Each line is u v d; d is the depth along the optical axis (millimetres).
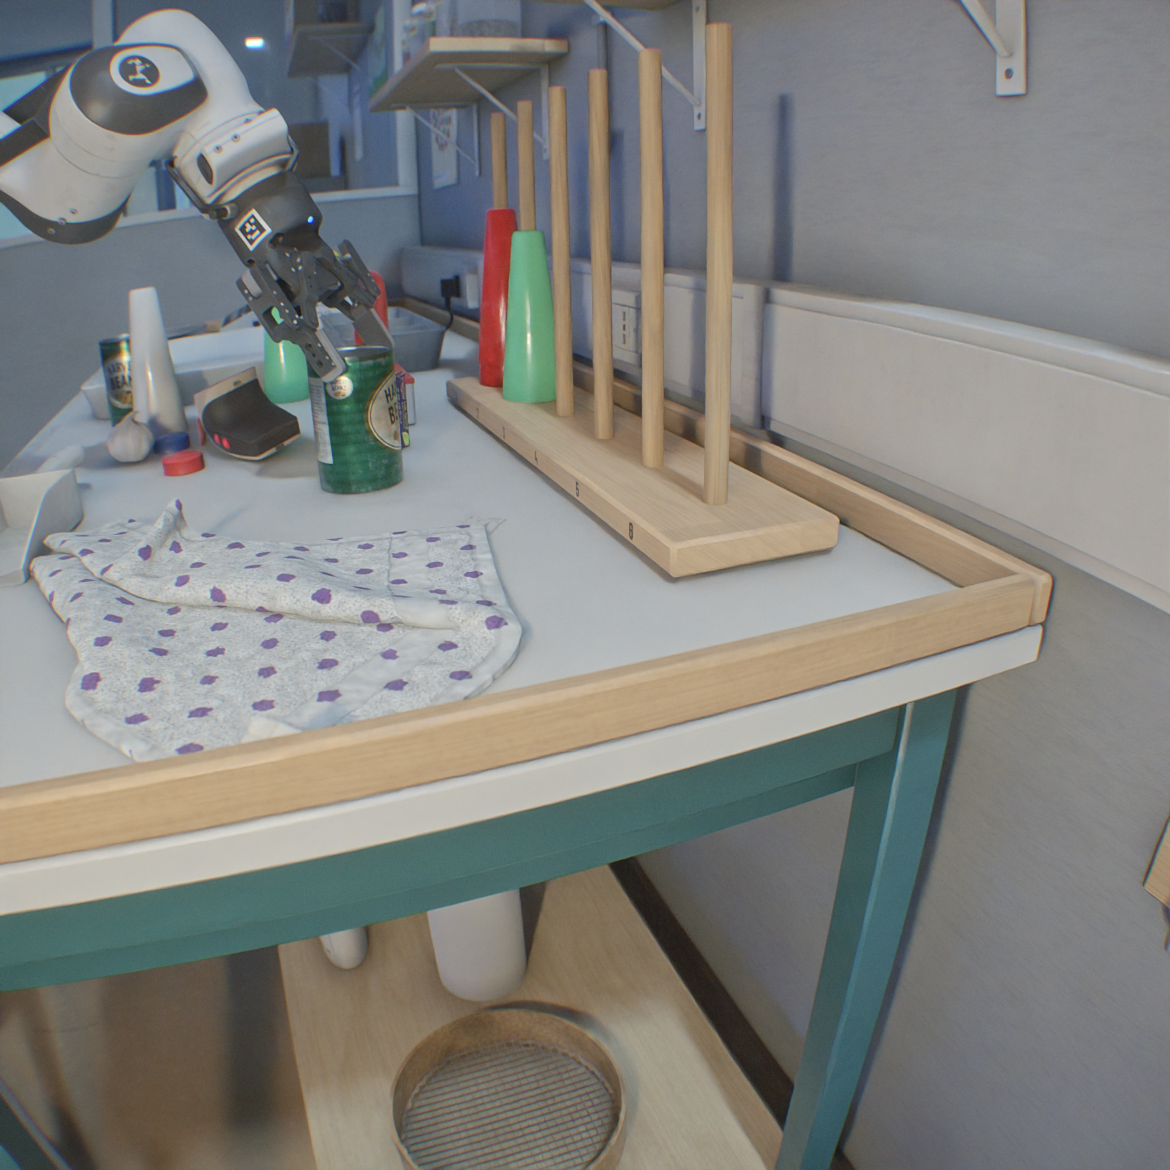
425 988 994
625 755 368
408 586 502
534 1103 842
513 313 838
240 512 655
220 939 406
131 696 387
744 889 1046
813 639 386
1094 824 519
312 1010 951
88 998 1166
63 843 284
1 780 328
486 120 1499
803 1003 942
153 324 873
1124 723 488
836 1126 669
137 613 461
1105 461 411
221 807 304
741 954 1084
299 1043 903
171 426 914
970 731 630
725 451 548
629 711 360
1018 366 456
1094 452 417
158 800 293
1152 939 474
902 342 545
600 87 606
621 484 605
